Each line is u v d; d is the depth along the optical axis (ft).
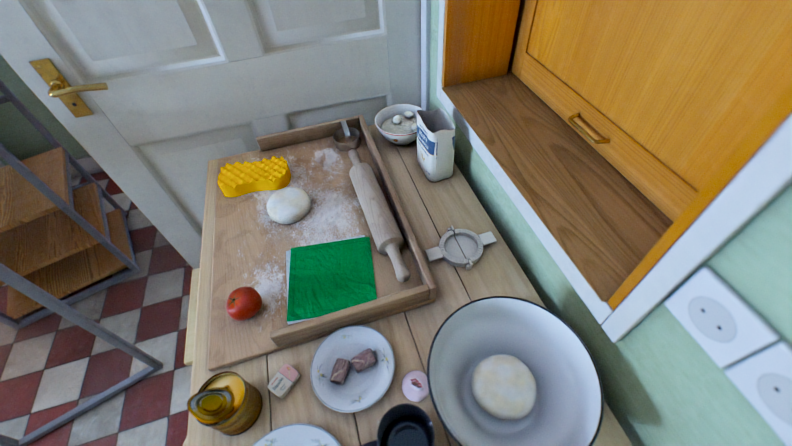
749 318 1.136
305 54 3.229
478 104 2.948
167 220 4.067
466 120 2.808
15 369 4.673
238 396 1.842
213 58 3.048
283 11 2.940
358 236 2.696
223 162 3.338
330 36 3.220
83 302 5.297
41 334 4.987
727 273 1.198
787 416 1.094
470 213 2.882
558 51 2.635
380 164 3.010
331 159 3.303
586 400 1.750
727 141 1.693
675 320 1.451
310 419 1.949
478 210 2.900
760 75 1.503
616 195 2.227
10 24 2.460
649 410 1.736
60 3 2.482
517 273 2.503
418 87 3.834
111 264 5.470
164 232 4.177
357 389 2.016
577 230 2.059
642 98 2.067
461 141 3.190
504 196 2.653
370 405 1.922
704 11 1.644
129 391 4.446
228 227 2.810
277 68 3.241
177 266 5.661
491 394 1.832
